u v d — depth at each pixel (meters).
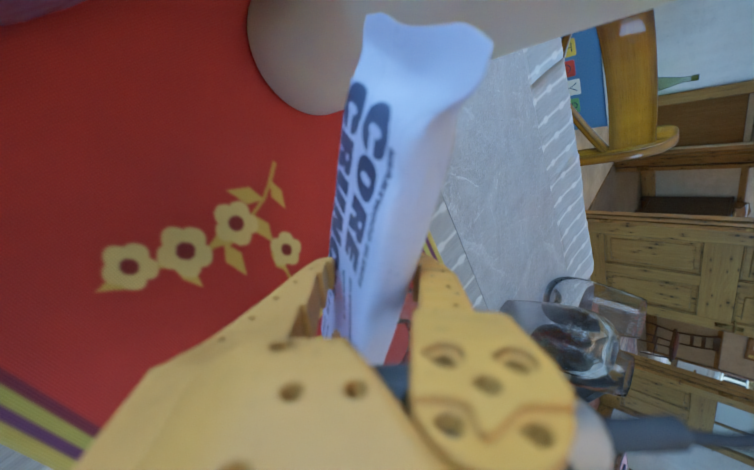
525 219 0.481
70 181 0.158
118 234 0.172
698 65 1.729
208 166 0.197
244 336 0.072
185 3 0.180
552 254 0.564
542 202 0.513
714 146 2.855
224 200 0.205
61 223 0.158
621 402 3.861
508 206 0.443
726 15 1.559
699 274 2.336
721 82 1.716
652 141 0.727
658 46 1.778
